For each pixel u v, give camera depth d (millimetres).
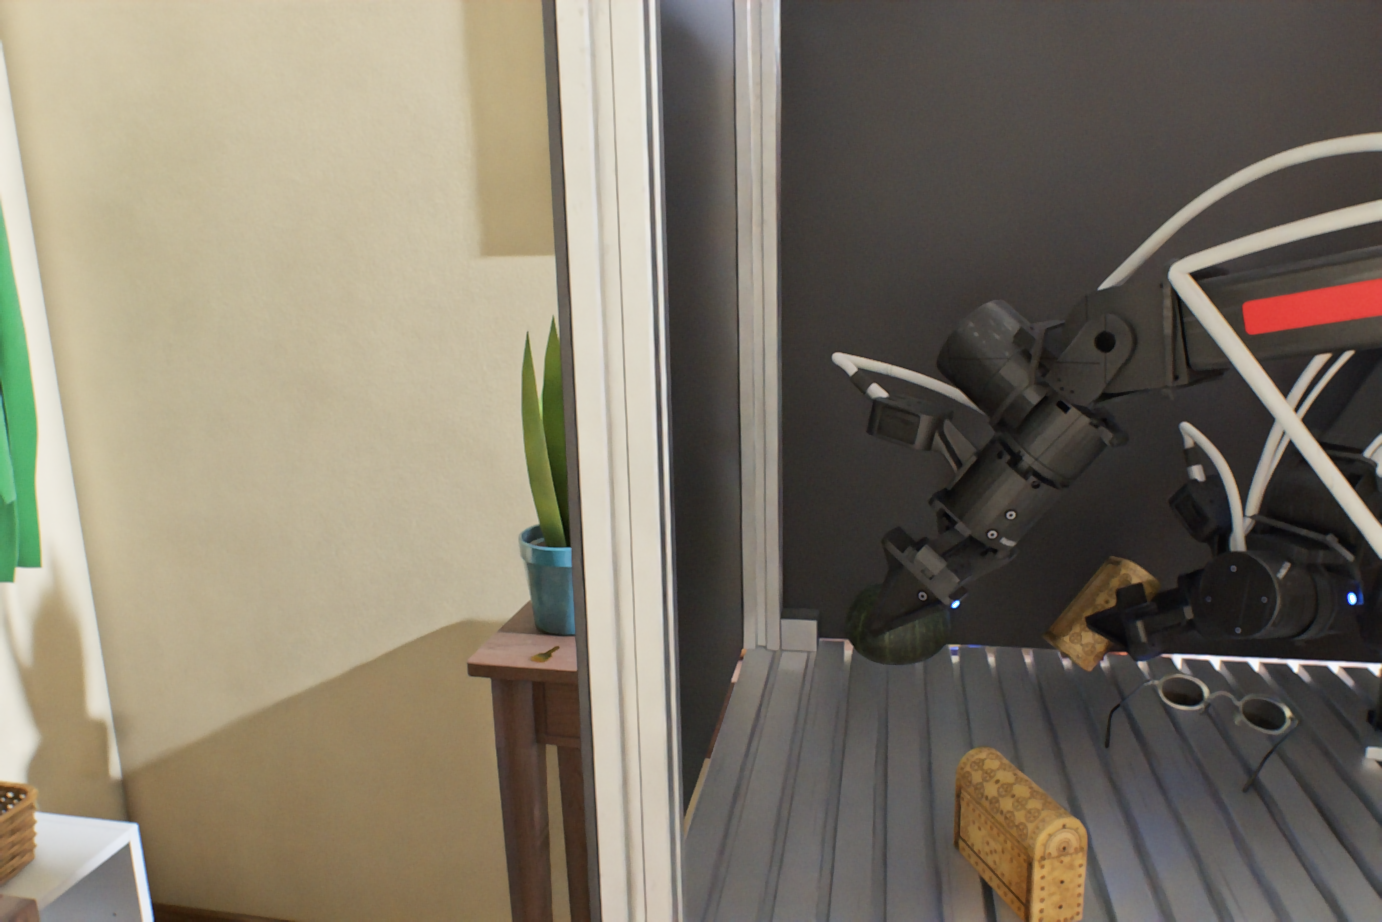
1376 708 900
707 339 876
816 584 1138
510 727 1408
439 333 1643
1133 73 970
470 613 1745
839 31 1007
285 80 1602
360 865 1914
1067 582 1089
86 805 1905
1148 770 868
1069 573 1086
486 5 1511
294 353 1705
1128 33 963
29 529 1697
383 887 1914
